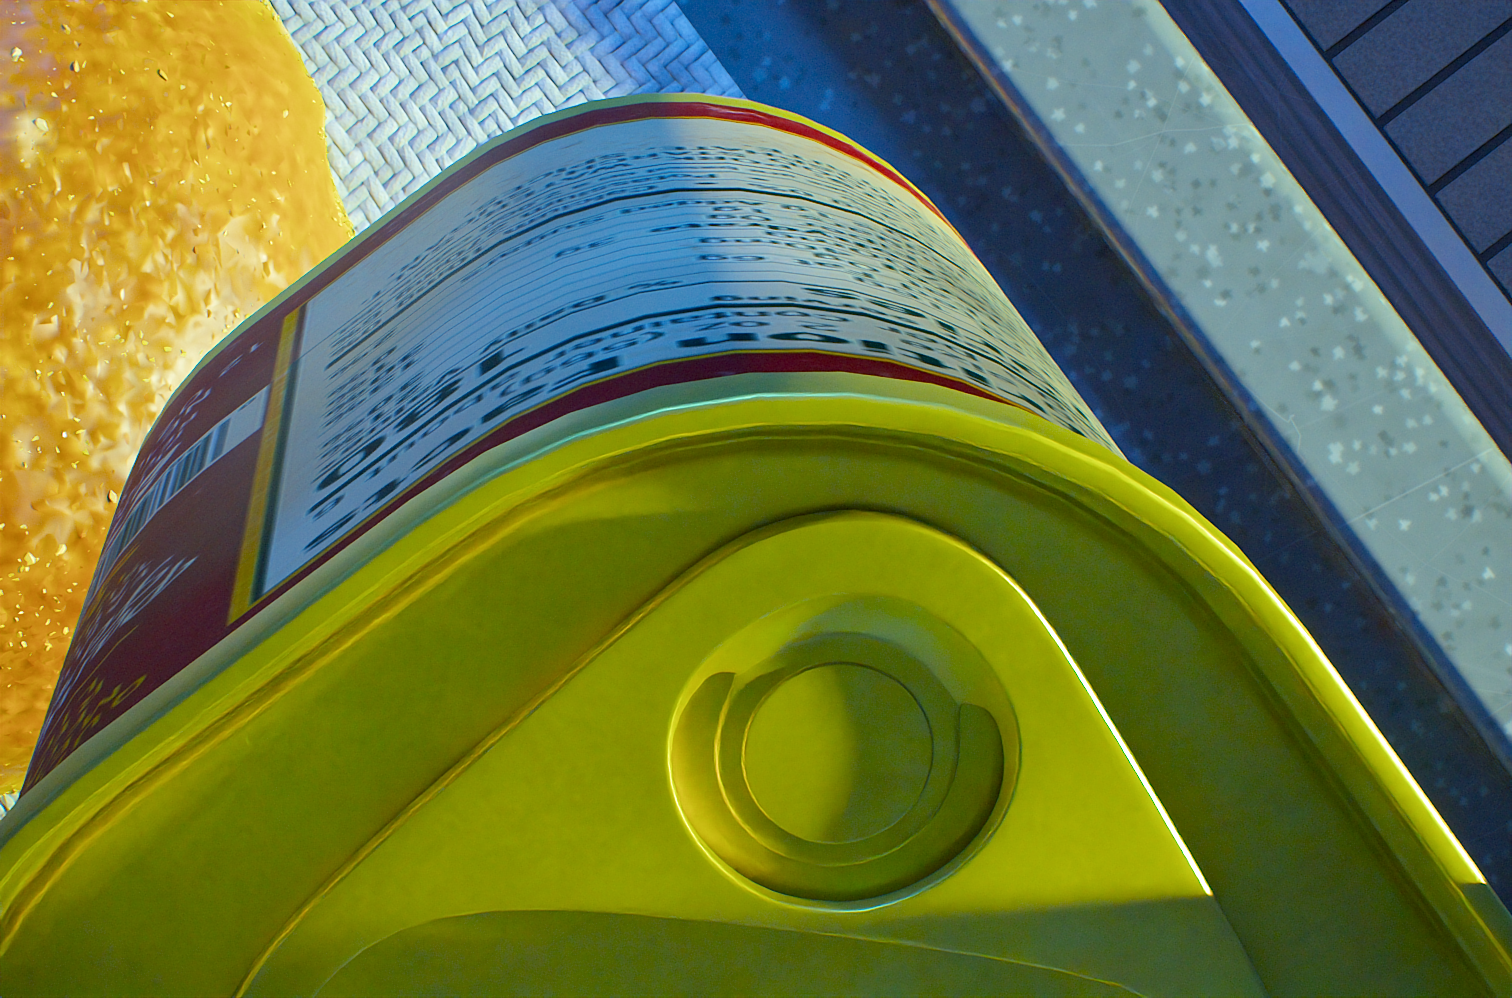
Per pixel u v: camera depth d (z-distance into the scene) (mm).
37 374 358
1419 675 382
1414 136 1292
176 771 121
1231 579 119
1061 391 146
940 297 150
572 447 116
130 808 121
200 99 371
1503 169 1289
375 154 389
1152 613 122
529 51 387
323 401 158
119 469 361
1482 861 381
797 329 135
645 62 386
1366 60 1293
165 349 364
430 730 121
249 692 120
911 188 191
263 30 384
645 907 122
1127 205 369
